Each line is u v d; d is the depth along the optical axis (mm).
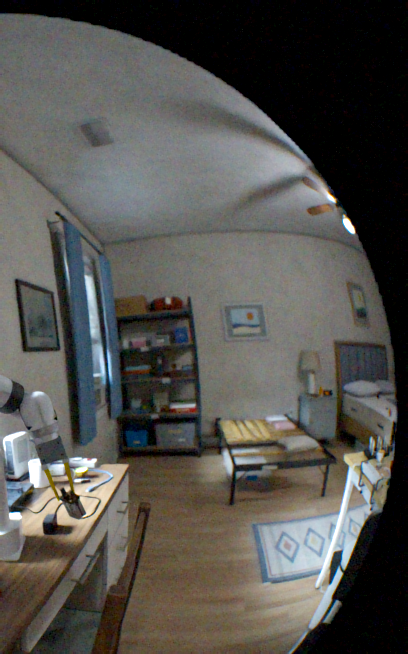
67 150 1946
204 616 1222
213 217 2969
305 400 2944
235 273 3399
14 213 2015
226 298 3530
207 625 1150
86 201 2860
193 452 3815
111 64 903
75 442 2728
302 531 1524
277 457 2966
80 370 2550
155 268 3926
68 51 837
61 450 842
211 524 2090
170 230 3566
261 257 3150
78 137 1763
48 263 2445
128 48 675
